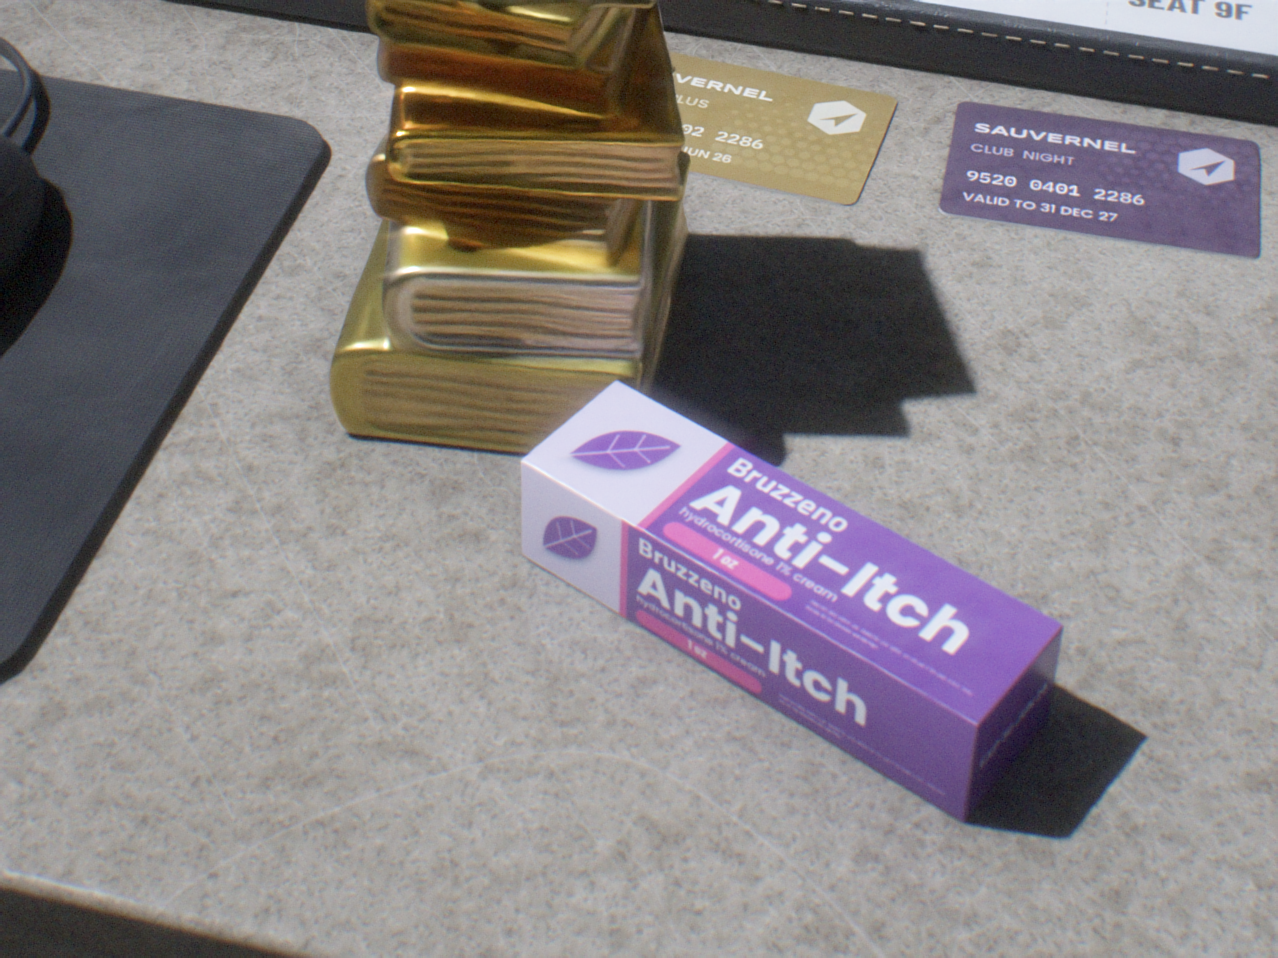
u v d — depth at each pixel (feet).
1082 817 1.647
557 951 1.551
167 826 1.622
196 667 1.735
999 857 1.619
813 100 2.327
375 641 1.760
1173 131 2.301
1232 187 2.231
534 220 1.854
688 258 2.130
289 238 2.138
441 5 1.801
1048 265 2.135
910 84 2.358
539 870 1.601
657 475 1.768
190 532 1.844
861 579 1.689
